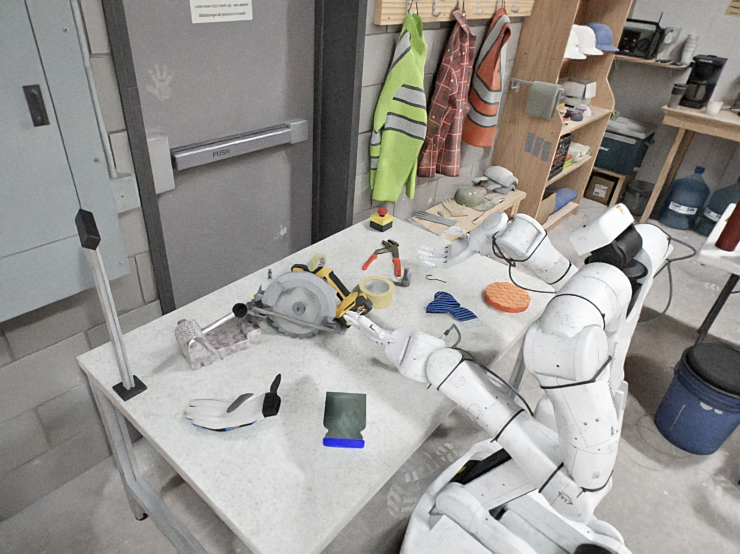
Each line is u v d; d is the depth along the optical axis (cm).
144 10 153.2
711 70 349.3
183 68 170.1
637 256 95.3
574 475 81.2
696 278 337.1
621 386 111.0
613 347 91.7
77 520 169.1
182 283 208.4
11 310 124.7
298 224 248.0
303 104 217.6
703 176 409.1
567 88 354.5
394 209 269.8
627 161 404.8
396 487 188.4
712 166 402.4
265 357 136.2
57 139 116.4
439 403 126.8
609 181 422.2
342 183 230.4
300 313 141.6
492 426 92.3
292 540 94.9
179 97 173.4
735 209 204.8
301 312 141.4
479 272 181.7
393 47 214.3
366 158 232.4
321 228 253.3
